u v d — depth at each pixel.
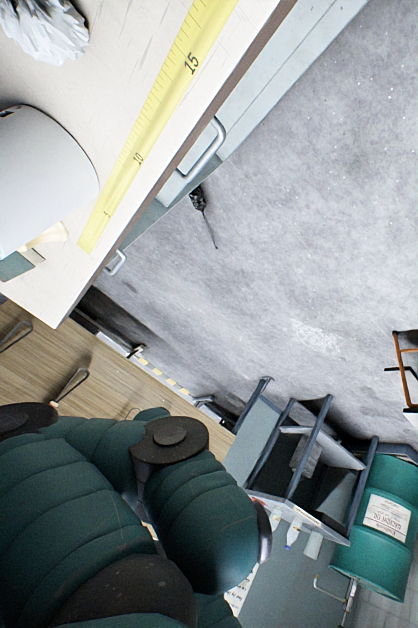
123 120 0.318
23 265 0.610
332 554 2.711
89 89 0.308
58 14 0.240
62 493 0.058
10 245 0.335
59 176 0.350
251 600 2.432
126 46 0.265
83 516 0.055
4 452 0.066
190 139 0.321
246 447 2.668
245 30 0.226
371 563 2.453
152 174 0.355
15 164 0.321
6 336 1.829
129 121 0.317
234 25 0.226
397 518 2.636
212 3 0.222
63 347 2.034
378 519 2.624
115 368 2.186
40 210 0.344
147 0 0.236
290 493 2.214
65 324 2.066
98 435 0.074
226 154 1.307
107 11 0.252
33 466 0.063
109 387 2.141
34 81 0.325
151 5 0.237
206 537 0.057
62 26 0.245
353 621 2.947
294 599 2.643
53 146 0.344
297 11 0.615
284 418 2.854
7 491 0.059
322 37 0.920
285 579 2.632
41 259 0.603
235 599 2.364
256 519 0.063
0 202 0.312
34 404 0.081
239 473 2.584
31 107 0.348
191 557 0.056
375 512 2.660
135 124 0.316
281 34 0.650
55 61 0.264
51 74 0.312
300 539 2.792
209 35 0.236
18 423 0.074
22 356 1.904
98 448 0.071
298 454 2.587
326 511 3.020
